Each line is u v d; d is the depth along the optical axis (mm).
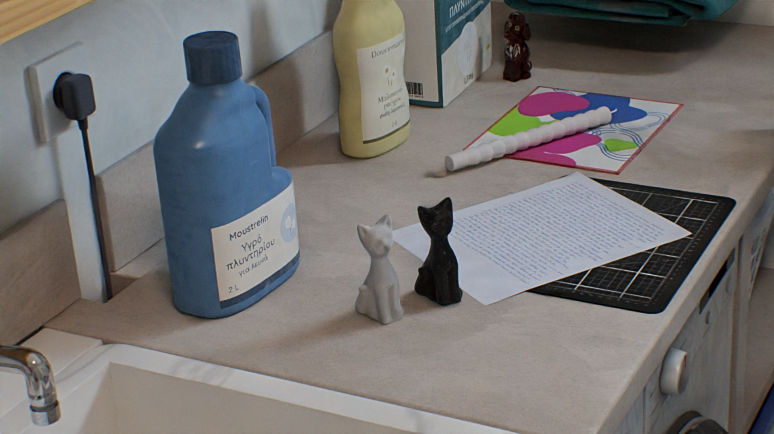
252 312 1598
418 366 1478
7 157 1526
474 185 1862
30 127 1551
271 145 1637
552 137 1953
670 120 2015
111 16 1643
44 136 1563
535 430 1366
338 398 1434
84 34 1606
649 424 1647
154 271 1699
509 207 1795
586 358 1474
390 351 1508
